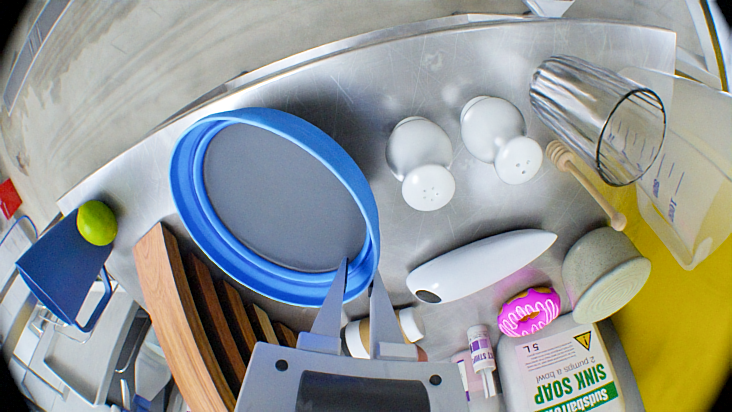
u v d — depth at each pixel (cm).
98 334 51.2
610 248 23.8
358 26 88.6
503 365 40.5
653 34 14.4
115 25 76.4
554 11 62.3
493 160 16.5
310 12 85.2
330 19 87.0
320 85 20.5
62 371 40.6
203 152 20.3
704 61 18.3
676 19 61.7
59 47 73.1
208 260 33.0
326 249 23.7
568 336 36.8
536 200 26.5
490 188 25.8
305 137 14.9
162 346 29.3
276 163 19.5
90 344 48.6
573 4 74.7
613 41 16.1
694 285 20.6
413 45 18.6
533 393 32.0
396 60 19.3
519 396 33.0
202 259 33.0
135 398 30.7
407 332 33.3
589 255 25.5
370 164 24.6
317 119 22.2
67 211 29.2
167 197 27.0
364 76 20.1
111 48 82.6
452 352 47.2
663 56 15.4
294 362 11.8
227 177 21.6
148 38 83.9
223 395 25.5
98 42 79.0
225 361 29.4
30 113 91.2
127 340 69.0
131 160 24.1
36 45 66.0
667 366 23.5
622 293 23.8
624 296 24.3
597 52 17.0
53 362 43.3
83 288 24.9
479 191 26.0
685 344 20.4
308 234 23.0
